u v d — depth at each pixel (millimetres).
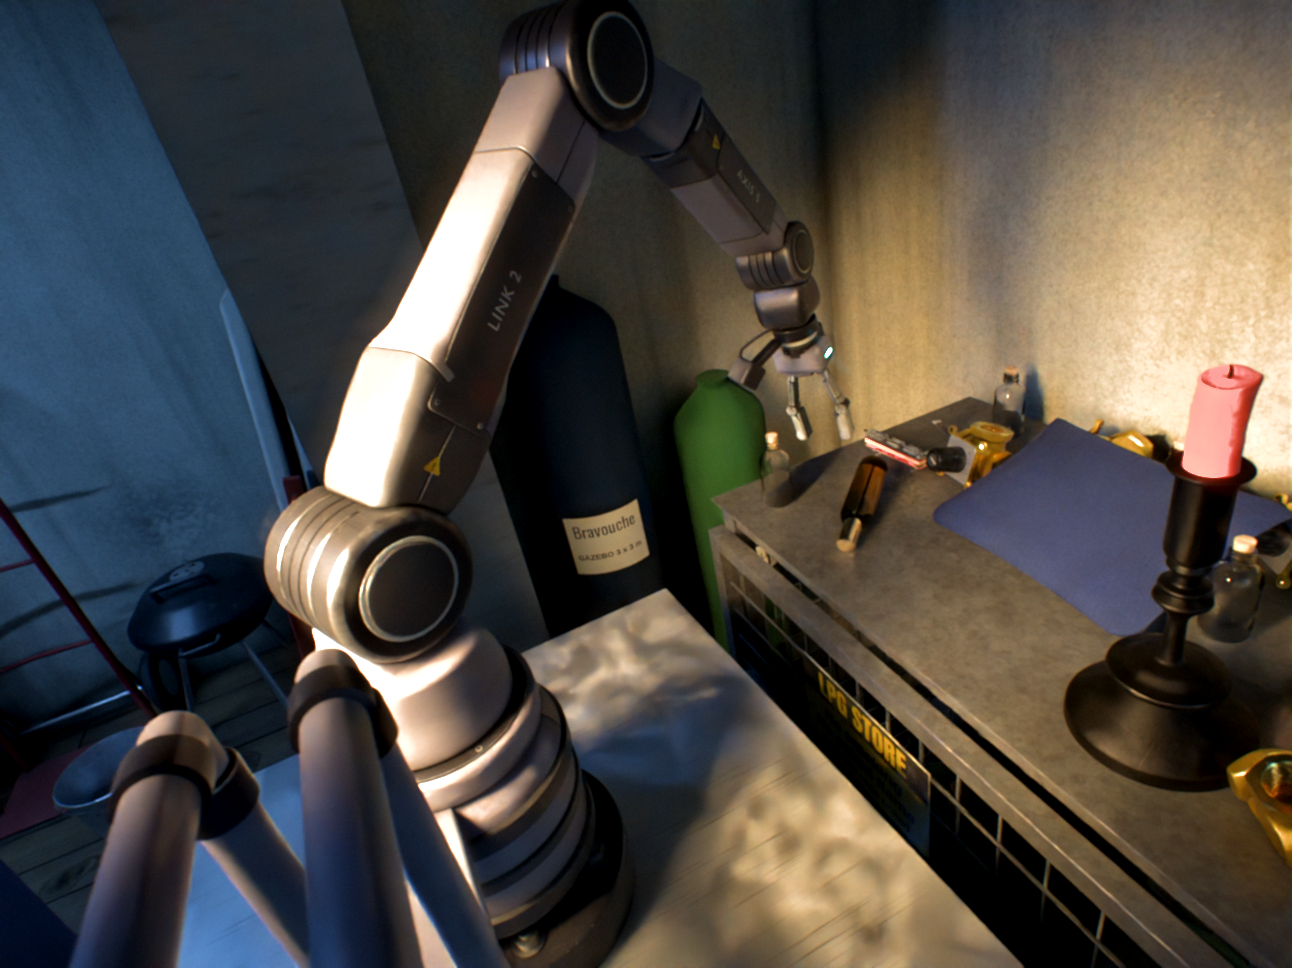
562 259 1211
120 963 135
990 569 812
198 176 795
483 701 482
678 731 749
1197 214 792
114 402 2099
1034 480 842
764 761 698
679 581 1575
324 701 198
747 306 1379
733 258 1329
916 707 720
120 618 2335
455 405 443
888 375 1369
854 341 1427
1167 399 896
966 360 1176
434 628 454
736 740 726
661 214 1246
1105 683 615
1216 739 557
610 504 1190
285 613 2539
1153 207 831
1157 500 746
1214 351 826
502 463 1311
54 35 1757
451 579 453
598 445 1138
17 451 2054
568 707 807
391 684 443
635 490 1210
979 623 745
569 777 549
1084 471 816
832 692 883
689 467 1333
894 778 813
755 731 731
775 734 723
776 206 671
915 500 954
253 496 2346
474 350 449
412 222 893
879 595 810
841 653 805
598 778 717
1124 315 908
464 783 471
